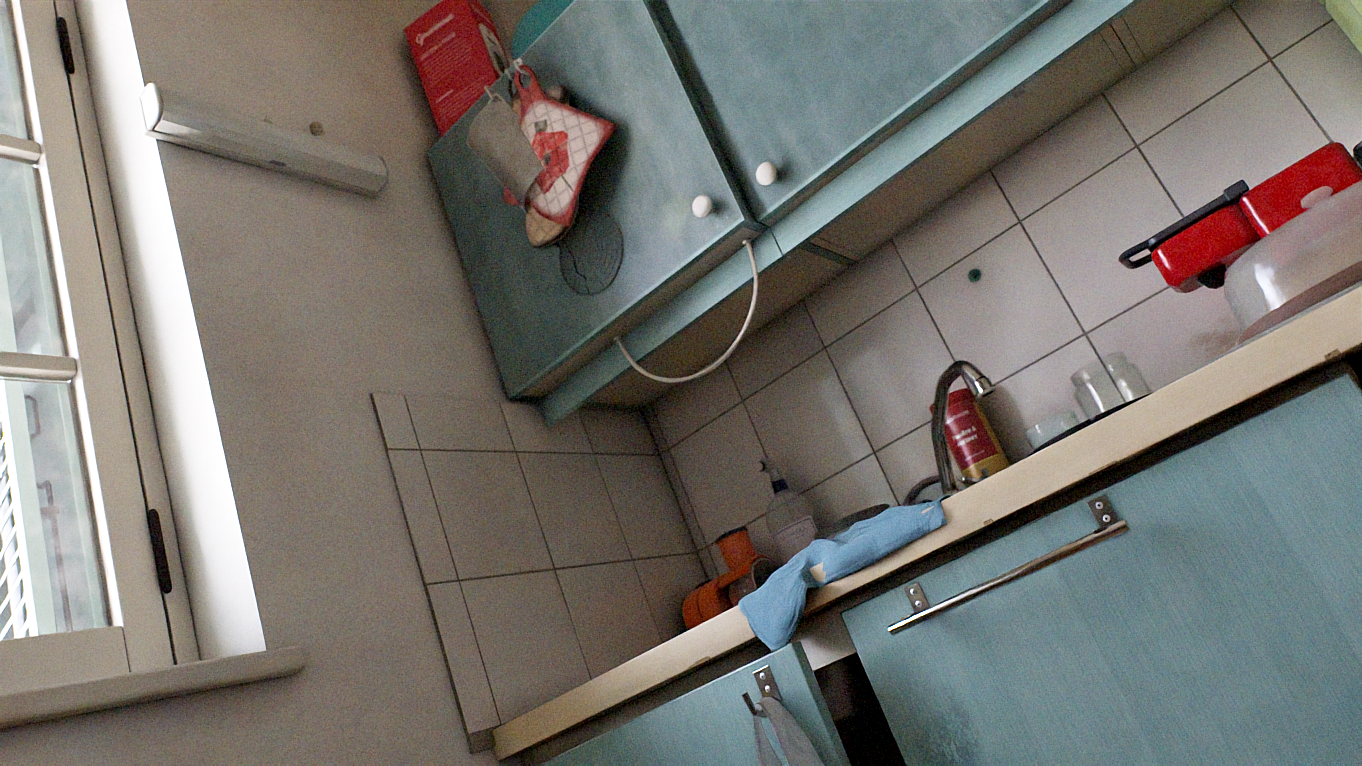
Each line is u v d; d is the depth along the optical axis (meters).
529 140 1.591
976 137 1.449
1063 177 1.501
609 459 1.796
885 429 1.646
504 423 1.623
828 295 1.730
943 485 1.434
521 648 1.402
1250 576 0.806
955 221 1.599
